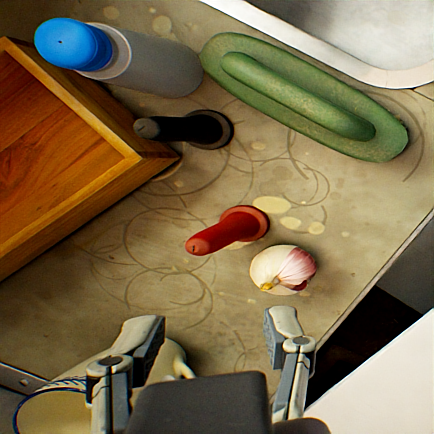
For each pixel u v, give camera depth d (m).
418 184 0.388
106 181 0.327
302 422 0.099
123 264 0.408
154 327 0.159
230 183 0.389
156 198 0.392
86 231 0.400
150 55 0.303
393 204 0.393
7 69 0.332
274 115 0.330
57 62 0.261
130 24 0.357
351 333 1.417
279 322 0.170
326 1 0.539
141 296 0.415
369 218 0.396
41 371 0.435
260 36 0.359
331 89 0.324
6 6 0.354
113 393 0.117
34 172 0.372
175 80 0.337
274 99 0.288
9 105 0.363
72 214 0.345
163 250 0.404
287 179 0.388
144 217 0.397
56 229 0.355
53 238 0.372
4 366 0.431
